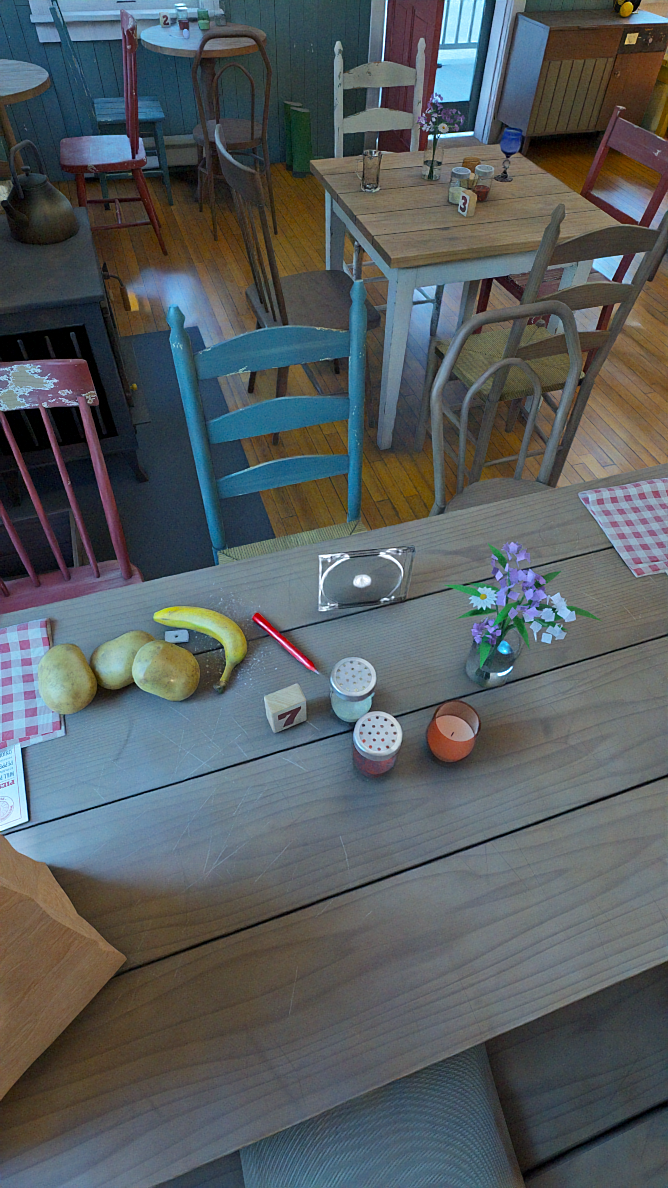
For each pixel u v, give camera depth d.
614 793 0.804
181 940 0.686
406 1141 0.756
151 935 0.688
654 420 2.549
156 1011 0.645
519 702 0.882
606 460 2.381
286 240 3.506
